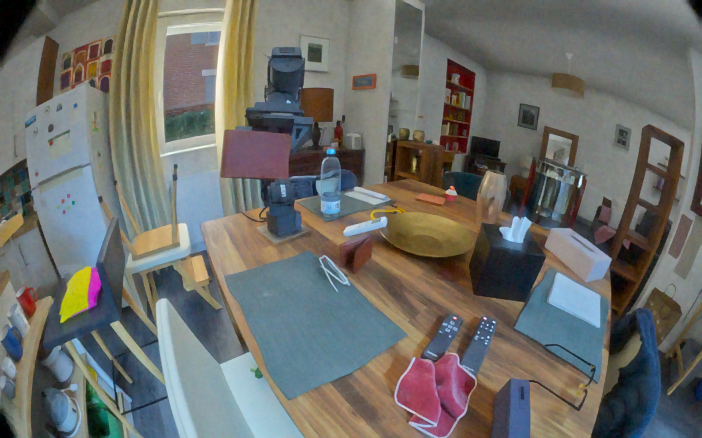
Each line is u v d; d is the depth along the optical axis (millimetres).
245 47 1400
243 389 593
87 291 427
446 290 637
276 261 710
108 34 677
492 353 444
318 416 326
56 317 318
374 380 398
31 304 256
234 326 1121
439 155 2253
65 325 317
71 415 218
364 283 653
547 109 3397
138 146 1262
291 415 322
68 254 792
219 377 552
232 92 1535
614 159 2654
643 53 720
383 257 772
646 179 2200
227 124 1725
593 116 2725
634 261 1423
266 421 515
